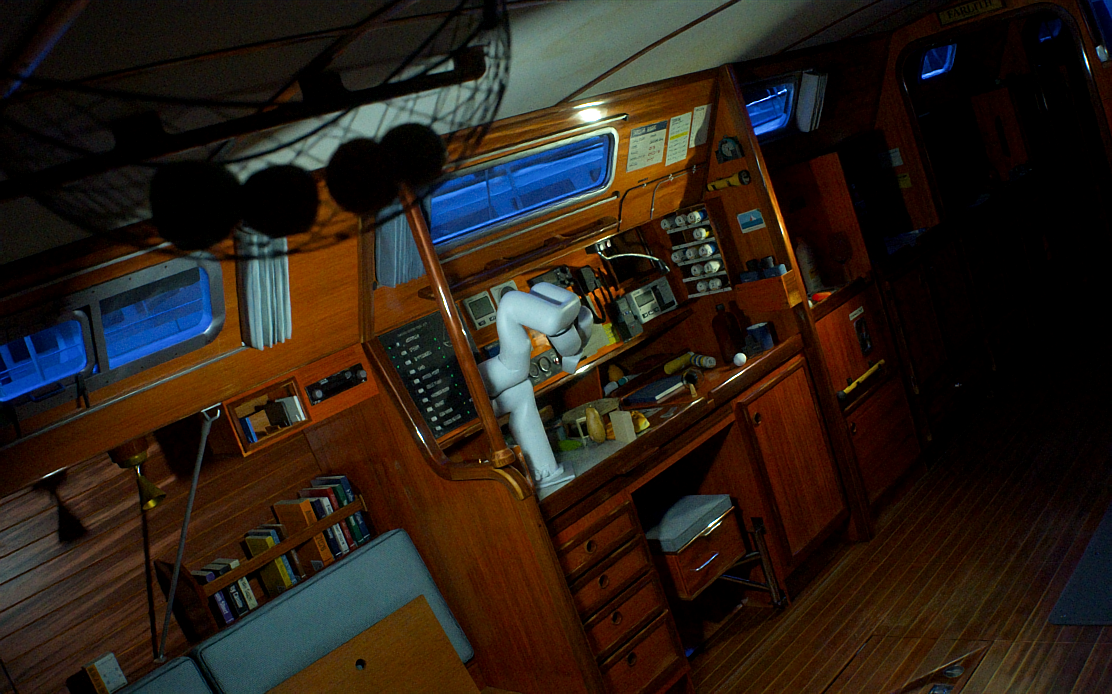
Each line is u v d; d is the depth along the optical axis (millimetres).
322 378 2568
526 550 2575
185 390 2282
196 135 1450
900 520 3839
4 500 2439
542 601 2608
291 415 2518
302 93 1606
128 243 733
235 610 2654
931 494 3966
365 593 2732
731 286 3666
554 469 2950
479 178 6182
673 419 3098
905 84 4550
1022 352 5234
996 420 4480
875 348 4008
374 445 2874
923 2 3969
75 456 2105
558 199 3104
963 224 4739
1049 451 3925
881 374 4019
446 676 2737
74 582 2509
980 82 5850
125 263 2028
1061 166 5970
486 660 2893
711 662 3287
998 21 4142
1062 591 2888
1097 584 2835
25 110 1138
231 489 2905
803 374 3633
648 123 3295
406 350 3070
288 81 1559
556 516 2752
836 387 3765
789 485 3495
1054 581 2963
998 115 5631
